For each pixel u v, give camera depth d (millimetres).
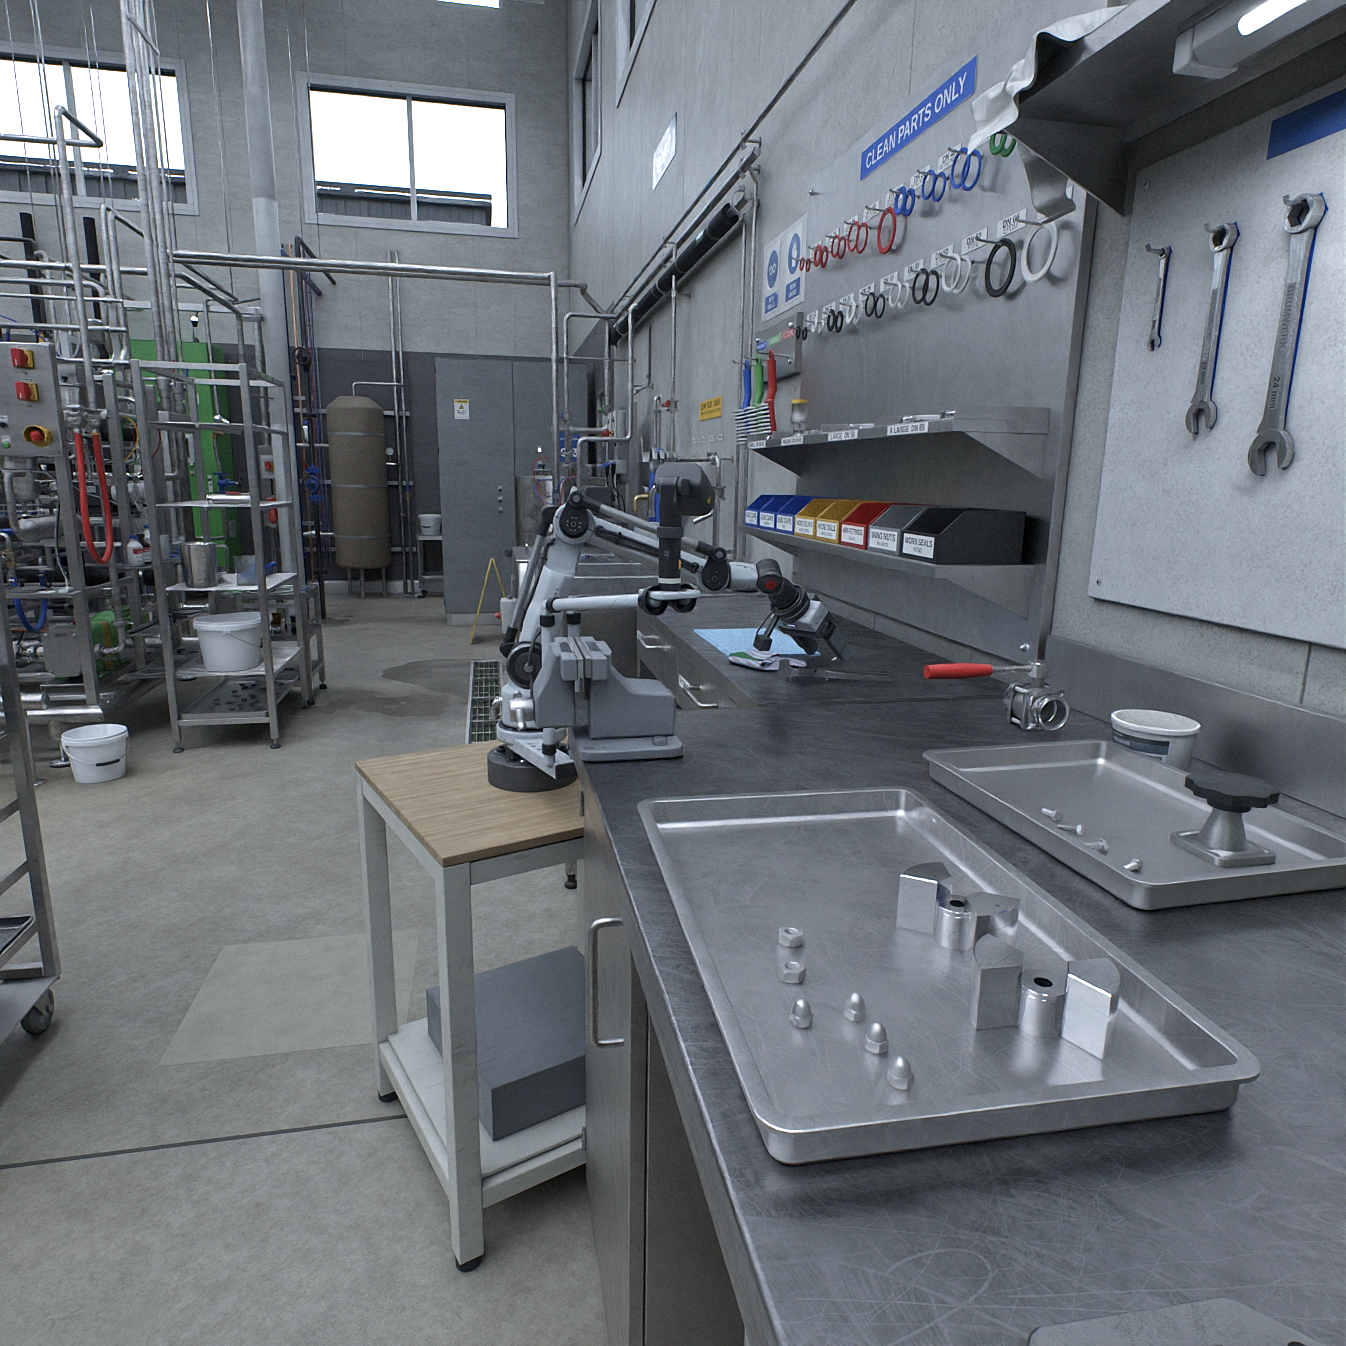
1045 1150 456
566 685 1077
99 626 4030
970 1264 389
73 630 3812
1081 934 620
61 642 3810
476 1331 1304
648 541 1485
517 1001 1689
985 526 1415
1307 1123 478
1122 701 1238
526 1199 1543
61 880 2698
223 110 8041
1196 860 801
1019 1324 361
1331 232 925
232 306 5939
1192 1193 430
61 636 3805
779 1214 413
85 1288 1361
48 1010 1971
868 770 1046
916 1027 550
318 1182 1572
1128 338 1220
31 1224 1474
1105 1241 402
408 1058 1676
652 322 4687
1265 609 1017
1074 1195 427
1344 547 921
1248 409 1032
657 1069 905
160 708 4640
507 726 1522
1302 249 947
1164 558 1167
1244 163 1027
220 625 3923
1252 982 613
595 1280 1390
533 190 8710
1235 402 1049
